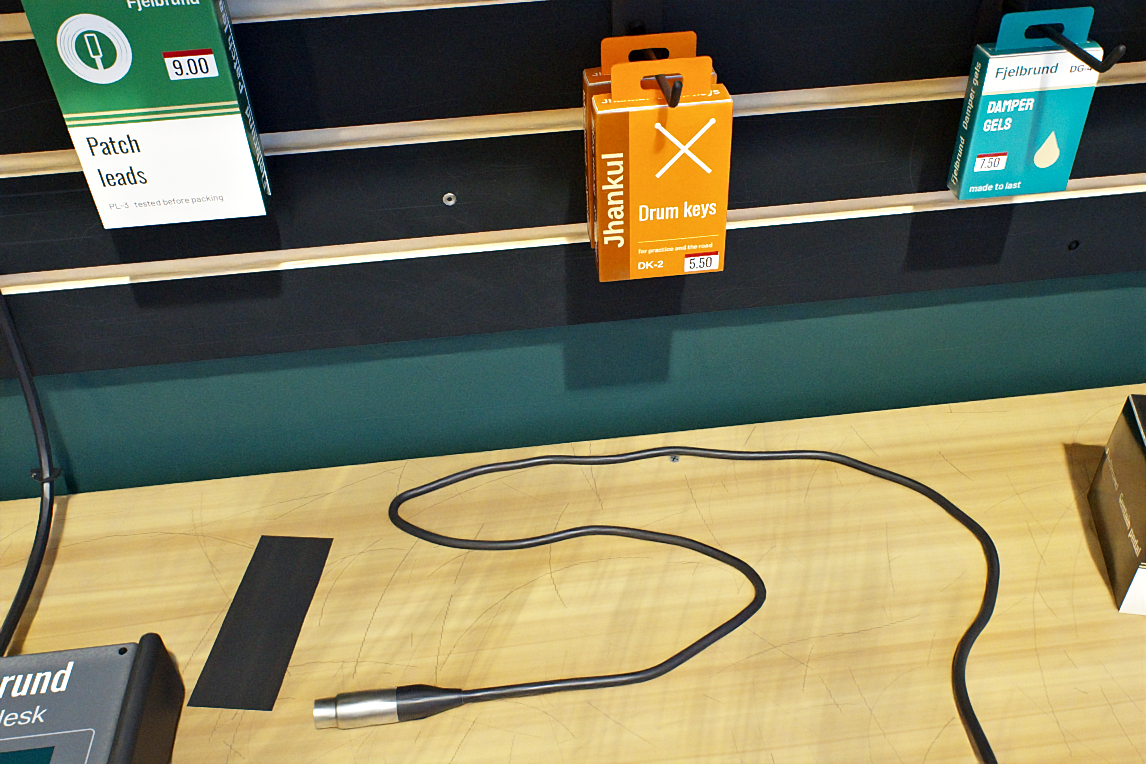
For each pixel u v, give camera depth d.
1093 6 0.599
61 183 0.595
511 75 0.586
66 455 0.742
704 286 0.691
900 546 0.659
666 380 0.762
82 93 0.500
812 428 0.749
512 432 0.776
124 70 0.496
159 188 0.535
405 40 0.567
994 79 0.556
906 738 0.555
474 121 0.615
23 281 0.647
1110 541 0.634
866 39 0.596
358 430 0.758
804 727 0.562
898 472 0.711
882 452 0.727
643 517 0.687
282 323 0.671
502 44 0.574
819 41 0.594
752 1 0.575
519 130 0.610
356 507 0.703
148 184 0.533
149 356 0.675
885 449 0.729
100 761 0.503
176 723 0.578
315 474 0.730
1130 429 0.619
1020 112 0.569
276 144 0.610
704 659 0.598
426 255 0.652
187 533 0.690
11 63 0.551
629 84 0.514
